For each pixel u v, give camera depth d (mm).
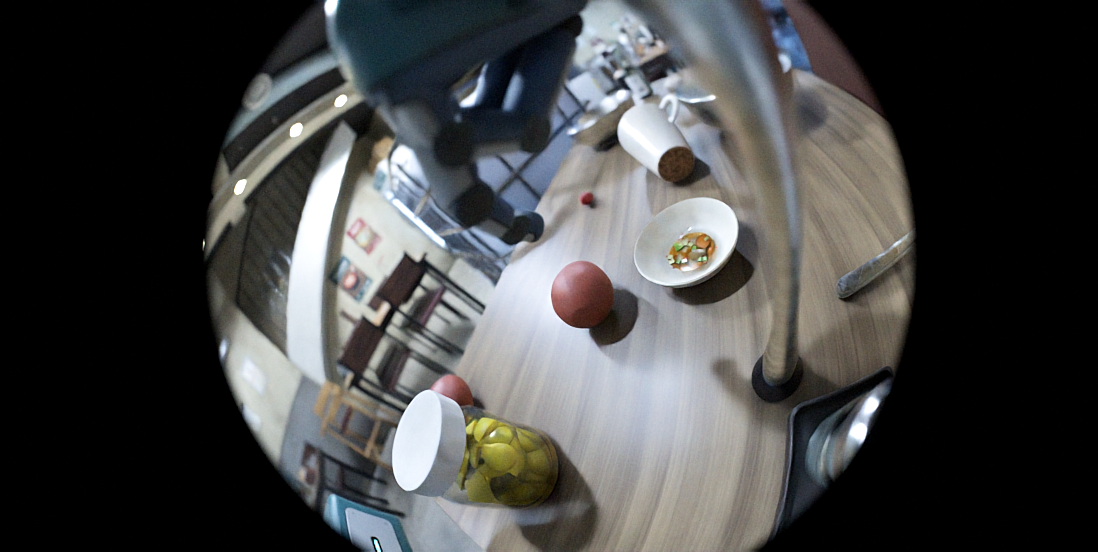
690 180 289
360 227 2947
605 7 4103
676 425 132
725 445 100
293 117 1064
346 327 2488
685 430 125
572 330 262
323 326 2201
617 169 450
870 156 95
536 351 275
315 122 1383
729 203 222
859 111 110
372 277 2962
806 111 192
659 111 308
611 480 128
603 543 88
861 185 102
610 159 506
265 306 1567
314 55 760
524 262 447
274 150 1012
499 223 97
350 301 2628
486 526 135
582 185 507
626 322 223
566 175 622
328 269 2463
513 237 110
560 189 579
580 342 243
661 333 191
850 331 77
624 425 156
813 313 107
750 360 126
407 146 65
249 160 785
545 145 82
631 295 240
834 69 268
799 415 76
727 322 156
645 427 145
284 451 740
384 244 3206
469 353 367
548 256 403
